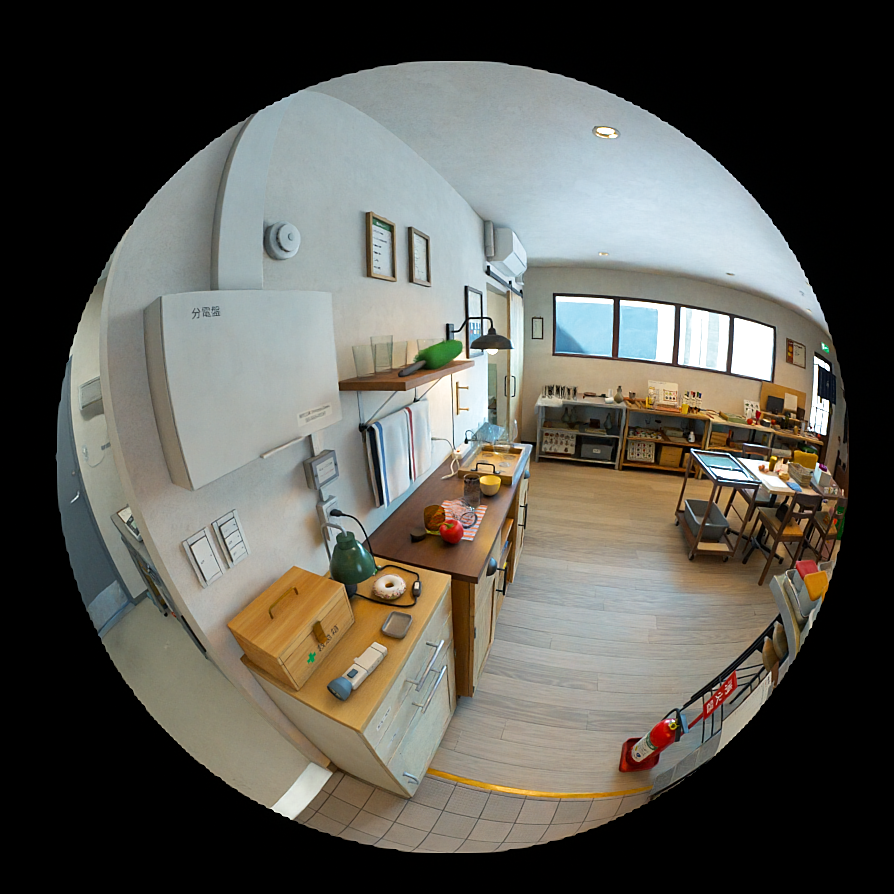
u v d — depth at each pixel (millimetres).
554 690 1339
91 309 932
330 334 728
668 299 3331
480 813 746
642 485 3376
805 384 2746
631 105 406
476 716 1241
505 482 1545
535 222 2091
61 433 894
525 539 2606
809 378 2669
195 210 373
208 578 541
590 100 510
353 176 780
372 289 1018
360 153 768
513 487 1514
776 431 2798
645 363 3744
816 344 2369
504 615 1864
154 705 814
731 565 1948
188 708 975
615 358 3871
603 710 1177
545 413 4469
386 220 977
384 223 989
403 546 1115
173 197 295
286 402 631
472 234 1908
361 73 358
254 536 682
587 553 2371
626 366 3853
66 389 892
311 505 875
